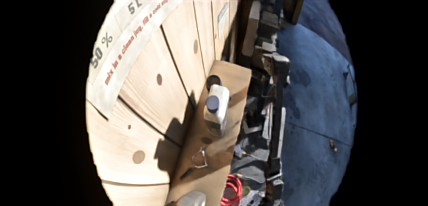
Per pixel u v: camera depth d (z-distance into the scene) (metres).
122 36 0.122
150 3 0.151
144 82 0.207
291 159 1.602
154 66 0.226
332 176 1.352
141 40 0.166
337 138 1.623
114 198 0.128
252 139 0.889
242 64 0.886
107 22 0.082
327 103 1.935
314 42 2.701
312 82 2.135
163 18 0.201
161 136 0.307
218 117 0.322
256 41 1.111
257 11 0.829
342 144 1.551
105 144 0.122
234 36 1.083
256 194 0.732
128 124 0.179
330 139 1.641
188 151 0.462
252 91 1.201
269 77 0.565
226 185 0.770
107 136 0.127
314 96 2.005
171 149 0.381
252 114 0.767
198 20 0.355
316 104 1.936
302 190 1.385
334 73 2.270
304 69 2.265
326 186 1.309
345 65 2.464
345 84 2.142
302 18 3.227
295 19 2.827
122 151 0.166
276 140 0.483
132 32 0.139
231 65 0.618
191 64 0.396
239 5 0.946
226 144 0.471
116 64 0.126
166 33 0.230
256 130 0.903
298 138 1.719
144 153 0.239
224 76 0.593
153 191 0.292
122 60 0.137
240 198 0.728
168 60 0.269
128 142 0.183
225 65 0.619
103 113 0.114
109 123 0.131
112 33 0.100
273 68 0.419
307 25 3.059
